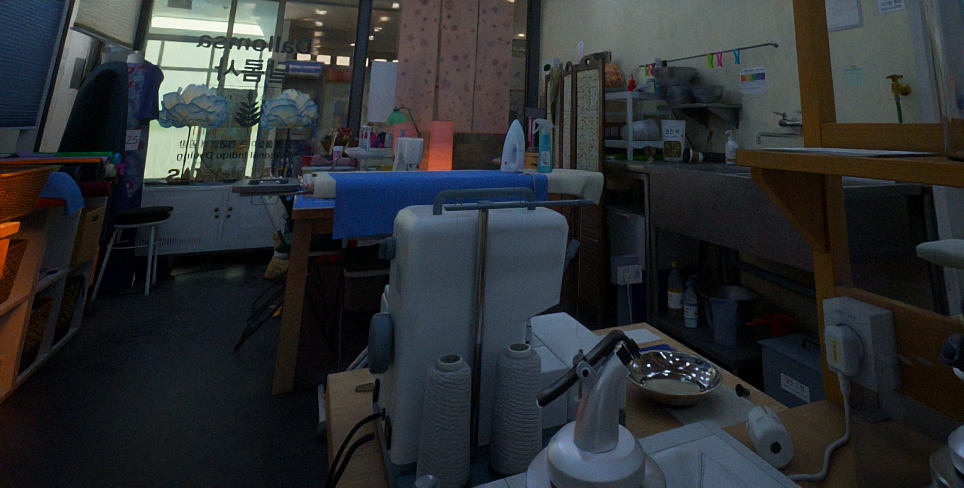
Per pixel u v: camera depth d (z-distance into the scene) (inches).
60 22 123.95
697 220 97.50
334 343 109.46
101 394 88.43
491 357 24.71
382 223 84.11
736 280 117.06
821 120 28.22
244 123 184.56
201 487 66.37
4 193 72.73
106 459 71.44
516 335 25.38
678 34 146.48
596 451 7.49
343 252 97.70
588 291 122.45
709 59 129.29
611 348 8.01
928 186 81.48
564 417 25.57
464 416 21.60
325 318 123.32
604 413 7.65
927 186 81.37
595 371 7.85
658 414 28.82
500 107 222.12
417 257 24.27
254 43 190.78
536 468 7.84
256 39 191.30
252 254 175.42
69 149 123.38
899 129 24.27
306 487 66.55
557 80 160.52
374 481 23.17
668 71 131.58
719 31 131.57
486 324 24.91
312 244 112.67
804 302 101.02
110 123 130.42
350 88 200.40
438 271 24.49
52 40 118.55
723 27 130.42
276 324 119.28
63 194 86.03
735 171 115.59
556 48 219.57
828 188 27.46
